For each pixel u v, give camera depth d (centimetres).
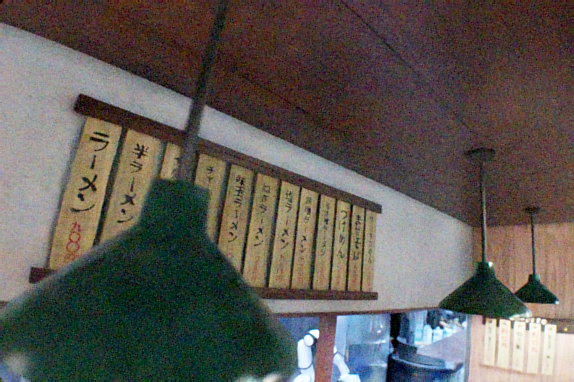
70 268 20.0
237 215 83.1
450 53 52.1
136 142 67.5
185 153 28.3
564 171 94.8
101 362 13.9
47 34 55.9
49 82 57.6
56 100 58.4
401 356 427.4
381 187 136.1
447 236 179.6
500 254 193.8
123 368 14.0
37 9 48.4
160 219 24.3
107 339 15.0
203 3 47.5
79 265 20.1
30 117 54.8
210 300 20.1
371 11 45.7
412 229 151.0
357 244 117.1
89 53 62.5
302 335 348.8
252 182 89.8
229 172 83.4
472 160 91.5
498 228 198.8
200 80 30.2
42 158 55.9
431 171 112.7
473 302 74.2
